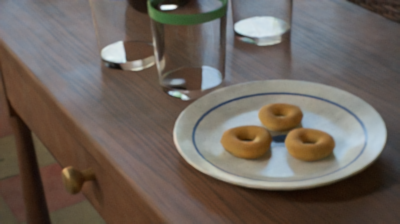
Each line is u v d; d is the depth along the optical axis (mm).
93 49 934
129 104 810
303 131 709
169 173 694
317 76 843
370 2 1155
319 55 888
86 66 894
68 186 815
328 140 692
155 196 665
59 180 1959
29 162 1170
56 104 825
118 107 805
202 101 769
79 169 875
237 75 855
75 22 1010
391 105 780
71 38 966
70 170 816
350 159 679
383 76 835
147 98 819
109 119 785
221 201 654
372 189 658
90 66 893
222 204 650
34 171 1180
